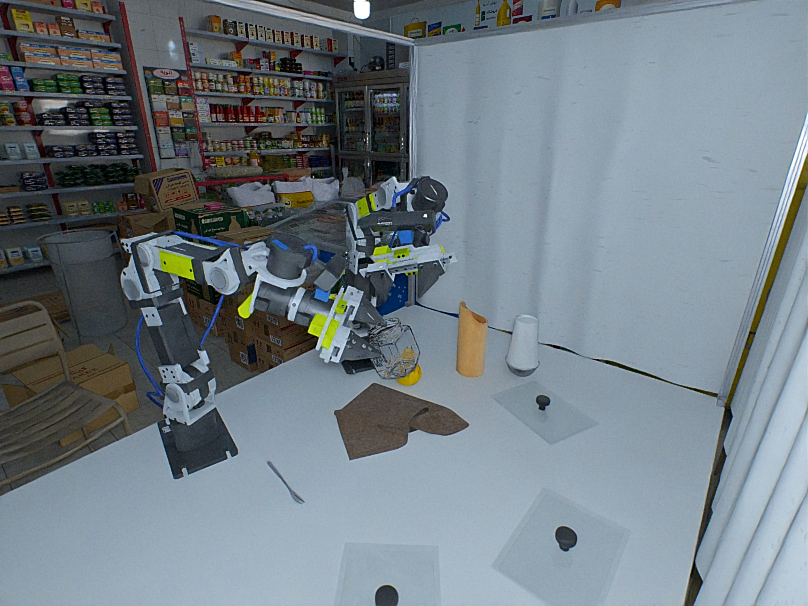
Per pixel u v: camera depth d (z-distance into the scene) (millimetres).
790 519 340
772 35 887
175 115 4971
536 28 1132
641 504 803
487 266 1469
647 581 666
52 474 871
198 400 882
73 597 642
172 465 881
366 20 6587
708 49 955
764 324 962
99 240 4770
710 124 988
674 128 1037
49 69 4279
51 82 4157
